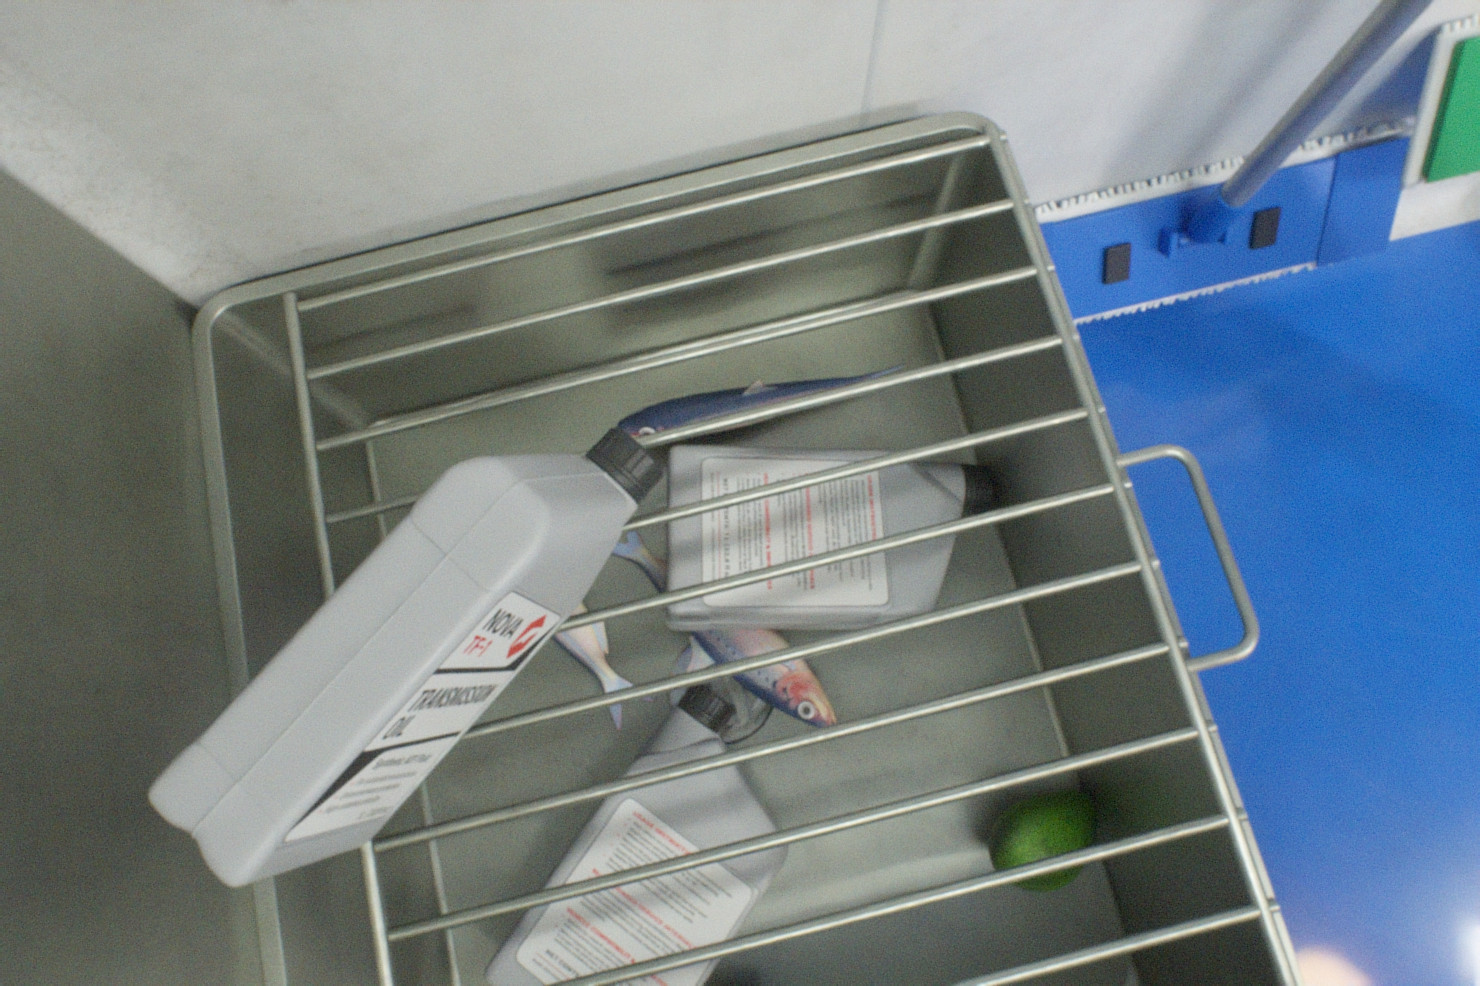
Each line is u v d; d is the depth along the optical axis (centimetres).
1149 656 52.1
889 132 61.2
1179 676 51.7
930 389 82.8
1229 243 83.1
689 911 68.2
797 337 84.4
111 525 47.5
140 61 44.2
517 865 75.0
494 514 41.3
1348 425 98.3
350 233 61.7
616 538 49.9
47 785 39.2
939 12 54.9
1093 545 60.2
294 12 43.7
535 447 83.0
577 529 44.5
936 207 71.1
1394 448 97.6
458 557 40.9
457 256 61.6
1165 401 99.7
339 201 58.2
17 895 36.3
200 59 45.0
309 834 41.4
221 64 45.6
